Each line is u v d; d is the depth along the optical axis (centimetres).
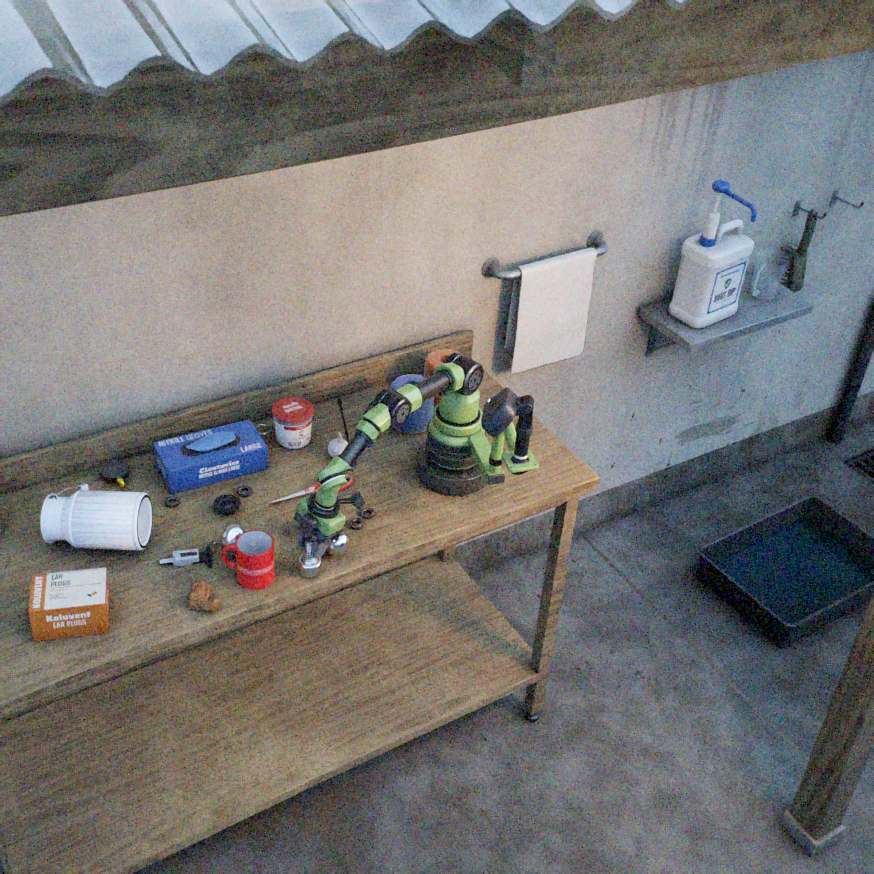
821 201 369.3
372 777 313.0
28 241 236.6
